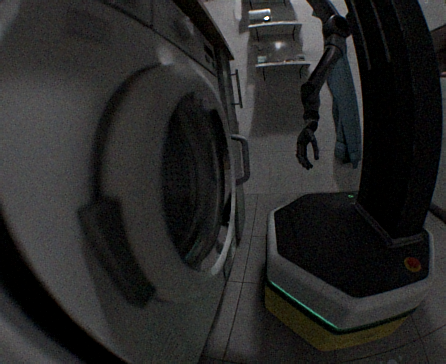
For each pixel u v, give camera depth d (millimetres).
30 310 87
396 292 172
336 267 286
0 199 53
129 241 138
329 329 229
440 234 417
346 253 313
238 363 296
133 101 145
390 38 171
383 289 193
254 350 327
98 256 123
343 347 237
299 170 1218
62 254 95
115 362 271
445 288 198
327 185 1192
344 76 802
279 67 935
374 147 359
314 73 473
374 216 369
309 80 488
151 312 188
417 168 214
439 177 506
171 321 228
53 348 52
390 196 298
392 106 251
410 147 217
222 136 451
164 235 165
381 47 214
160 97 163
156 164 157
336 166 1127
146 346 159
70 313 86
